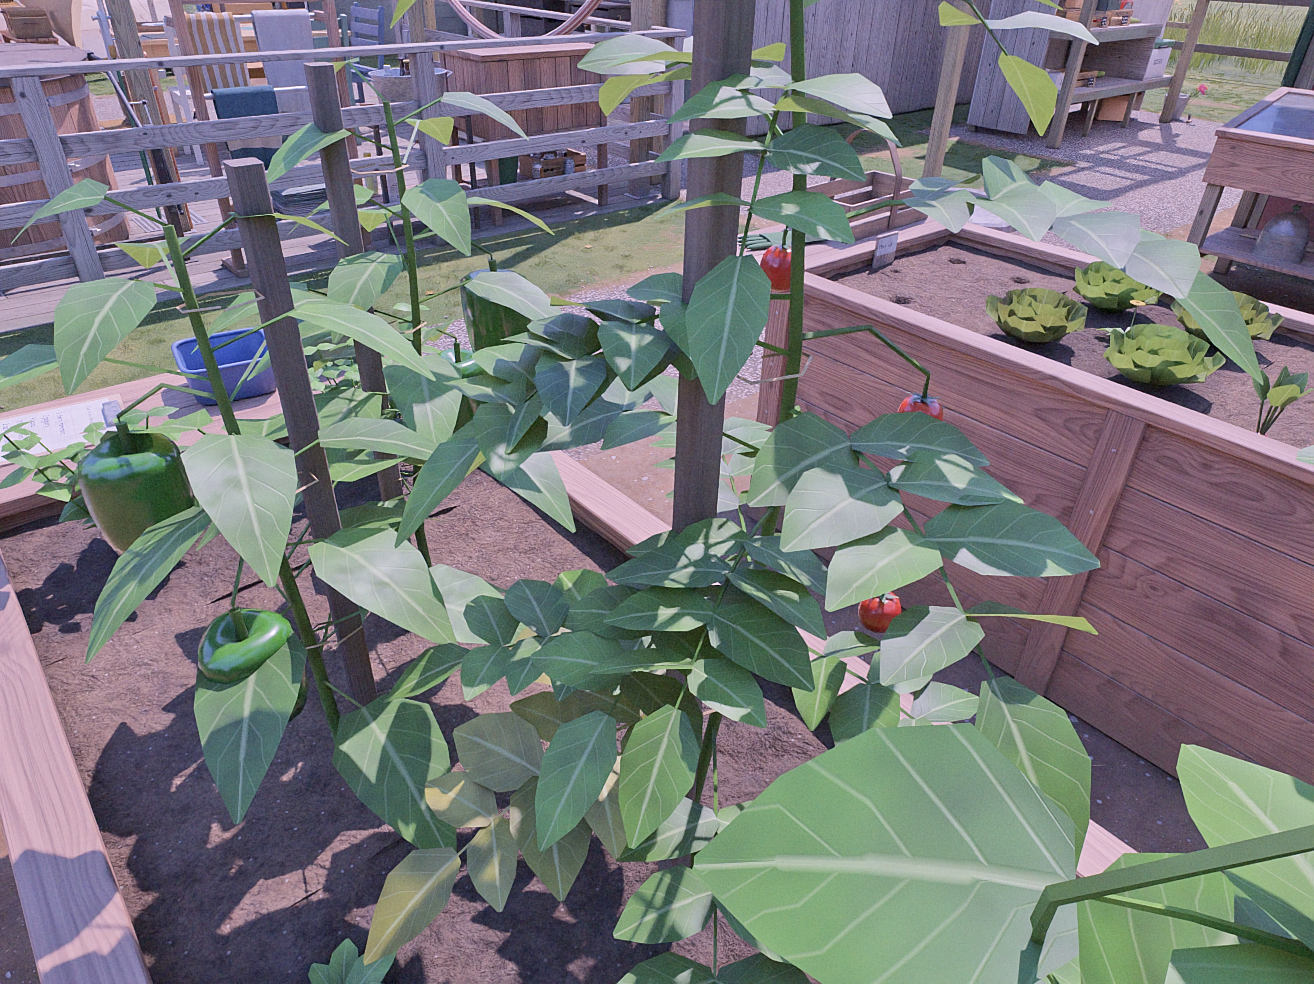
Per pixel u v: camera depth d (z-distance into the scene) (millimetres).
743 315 334
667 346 441
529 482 924
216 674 654
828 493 421
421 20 6913
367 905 786
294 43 3988
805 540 403
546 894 800
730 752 946
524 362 505
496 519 1301
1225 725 1657
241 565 678
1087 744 1853
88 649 608
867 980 141
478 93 4597
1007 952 139
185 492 693
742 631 464
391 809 700
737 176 433
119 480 658
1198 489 1547
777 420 2312
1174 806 1725
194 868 808
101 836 836
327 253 4437
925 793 162
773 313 2179
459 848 840
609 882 809
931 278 2272
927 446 467
